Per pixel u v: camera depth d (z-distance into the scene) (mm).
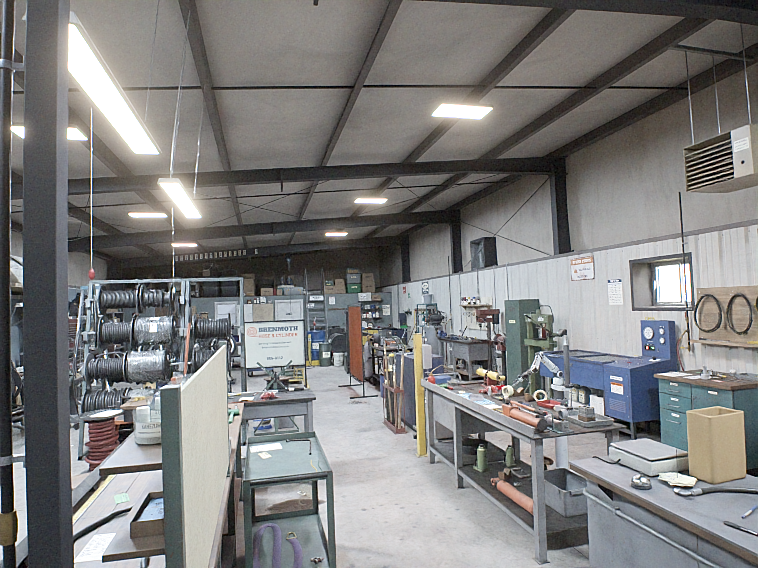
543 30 4062
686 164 4461
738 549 1532
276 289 18879
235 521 3300
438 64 4632
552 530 3205
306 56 4194
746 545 1520
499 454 4857
